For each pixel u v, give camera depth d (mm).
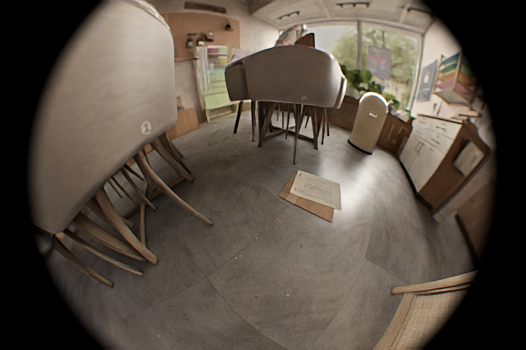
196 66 1088
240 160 771
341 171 655
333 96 479
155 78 93
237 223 421
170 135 1302
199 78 1365
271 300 192
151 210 422
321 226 389
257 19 857
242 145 955
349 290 155
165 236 330
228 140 1065
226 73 632
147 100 100
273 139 1039
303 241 351
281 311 156
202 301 162
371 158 812
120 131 66
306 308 151
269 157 790
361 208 418
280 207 478
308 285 219
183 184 595
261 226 411
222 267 280
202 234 372
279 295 205
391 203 384
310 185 564
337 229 365
